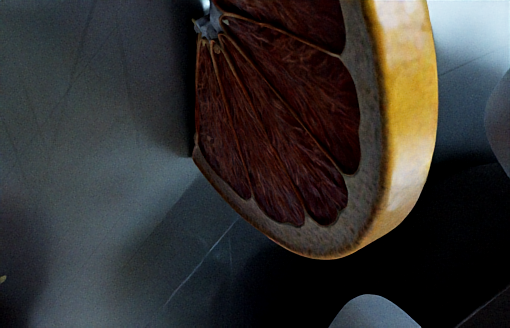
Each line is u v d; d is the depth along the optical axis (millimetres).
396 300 204
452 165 260
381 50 92
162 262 196
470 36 205
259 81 125
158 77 147
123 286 193
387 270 214
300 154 123
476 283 195
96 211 166
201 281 215
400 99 96
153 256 191
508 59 228
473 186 231
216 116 148
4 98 130
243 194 154
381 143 100
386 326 146
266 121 129
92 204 163
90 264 178
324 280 235
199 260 206
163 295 208
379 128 100
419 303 199
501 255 198
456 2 190
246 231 210
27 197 150
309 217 130
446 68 210
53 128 141
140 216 176
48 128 140
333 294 225
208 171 166
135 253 186
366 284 216
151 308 209
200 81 147
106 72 139
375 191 108
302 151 123
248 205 154
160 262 195
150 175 168
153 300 207
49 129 141
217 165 159
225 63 134
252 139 138
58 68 132
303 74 111
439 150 245
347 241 122
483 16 202
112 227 173
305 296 240
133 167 162
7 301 170
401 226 228
